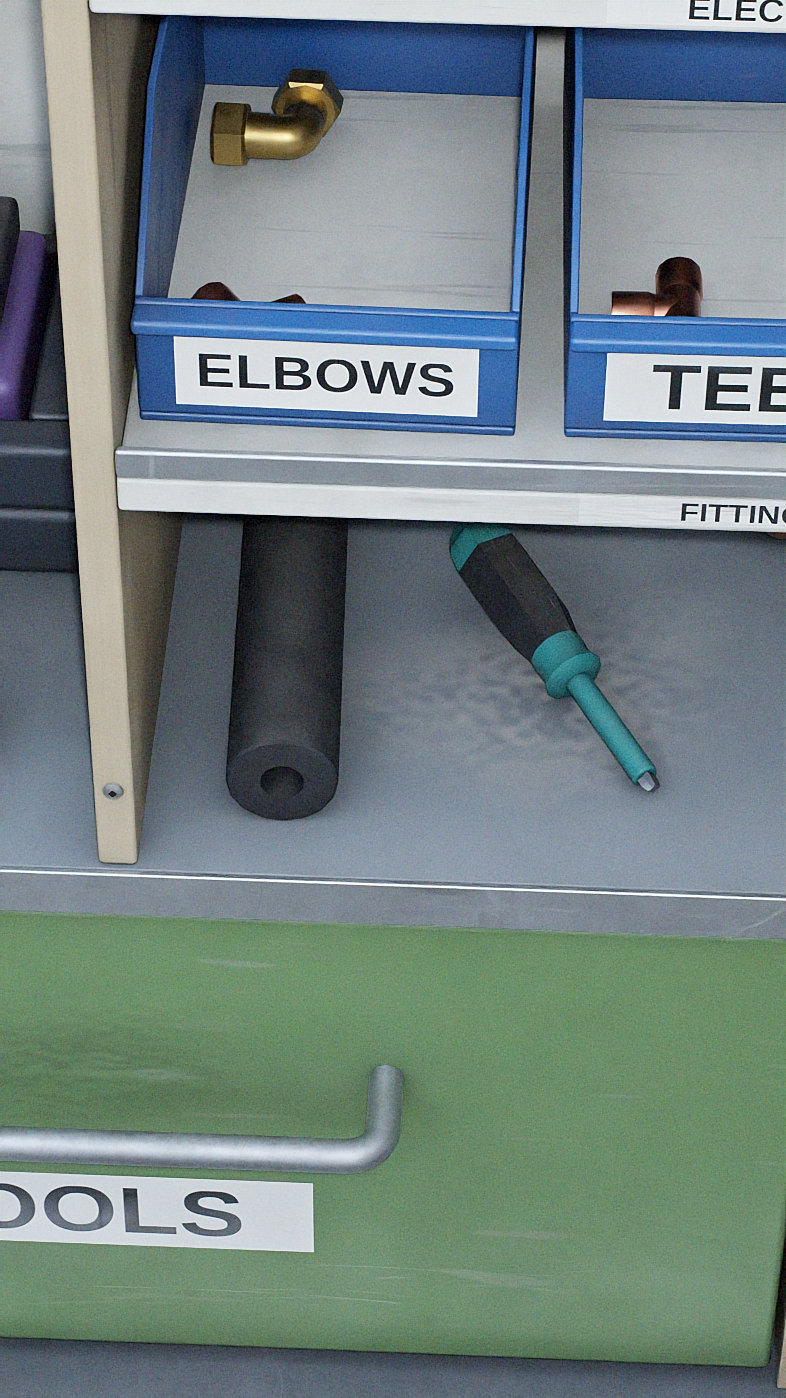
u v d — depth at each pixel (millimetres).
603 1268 1530
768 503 1243
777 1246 1515
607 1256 1524
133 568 1322
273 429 1269
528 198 1354
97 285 1193
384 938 1399
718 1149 1475
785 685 1455
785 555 1514
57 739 1429
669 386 1249
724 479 1237
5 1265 1546
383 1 1115
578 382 1250
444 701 1447
